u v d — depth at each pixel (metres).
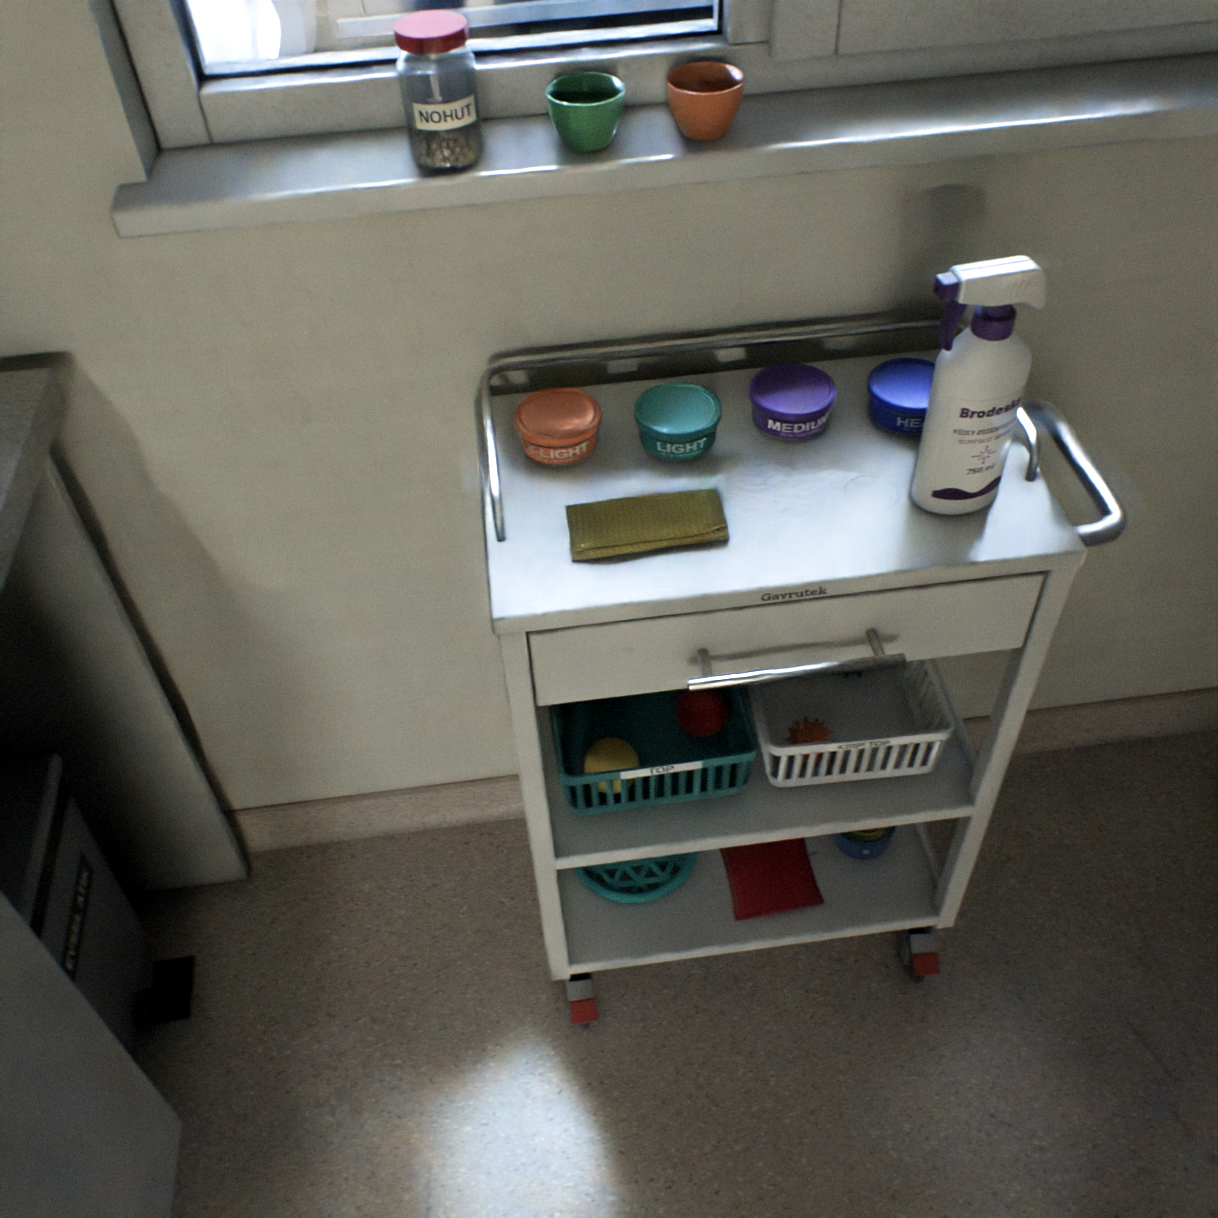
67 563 1.288
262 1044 1.584
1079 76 1.153
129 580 1.407
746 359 1.291
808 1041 1.558
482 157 1.079
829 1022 1.575
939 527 1.074
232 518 1.359
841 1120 1.486
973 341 0.970
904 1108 1.493
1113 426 1.429
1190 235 1.250
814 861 1.576
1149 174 1.192
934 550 1.053
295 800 1.755
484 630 1.545
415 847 1.793
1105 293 1.289
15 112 1.014
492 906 1.717
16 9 0.957
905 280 1.245
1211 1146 1.447
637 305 1.226
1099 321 1.315
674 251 1.187
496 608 1.023
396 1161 1.472
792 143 1.075
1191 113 1.097
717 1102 1.507
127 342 1.183
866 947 1.649
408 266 1.162
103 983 1.493
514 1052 1.563
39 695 1.429
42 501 1.224
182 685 1.548
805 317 1.262
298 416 1.271
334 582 1.451
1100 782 1.827
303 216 1.060
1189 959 1.618
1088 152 1.167
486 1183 1.449
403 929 1.696
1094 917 1.668
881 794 1.347
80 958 1.426
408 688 1.608
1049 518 1.076
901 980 1.613
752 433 1.182
